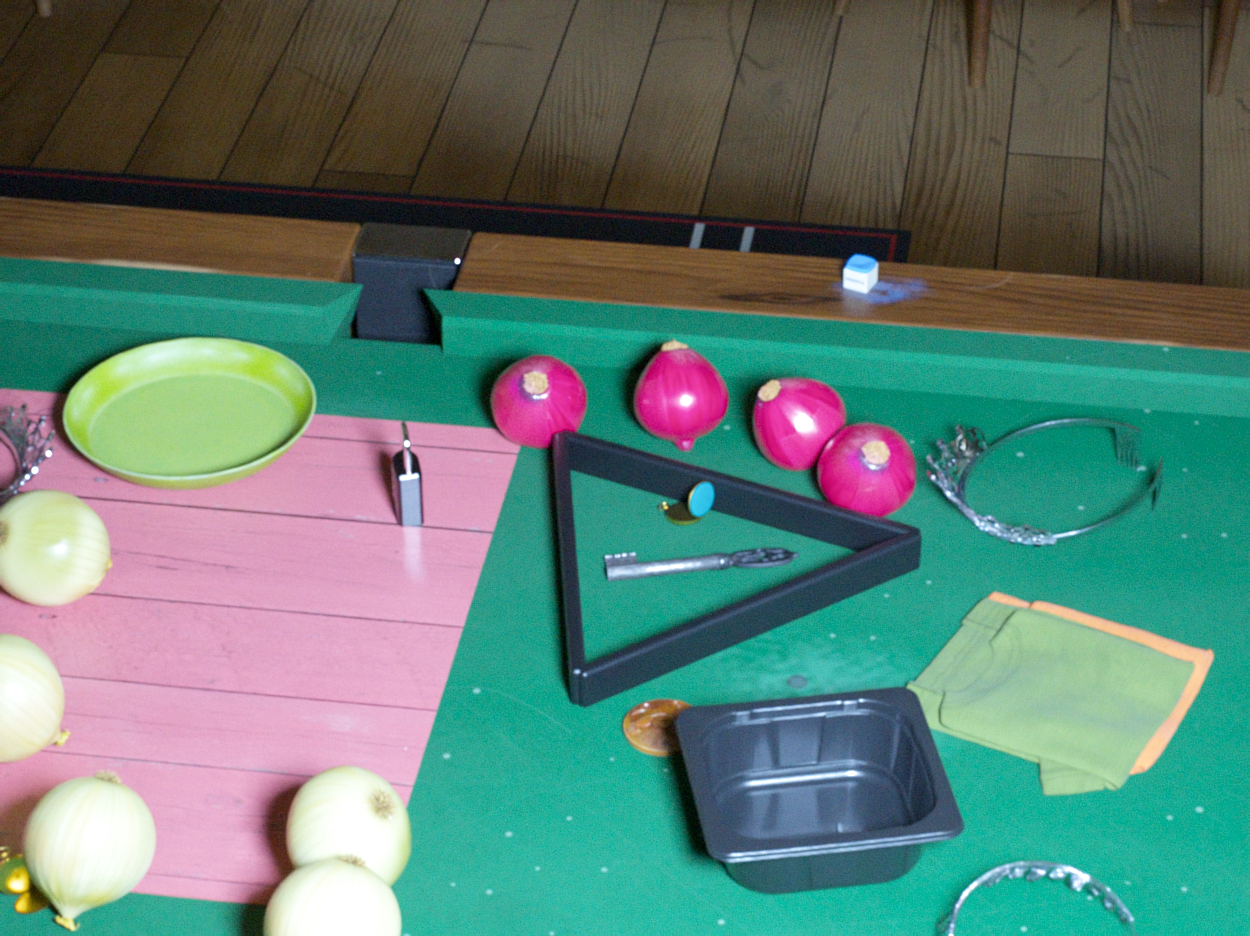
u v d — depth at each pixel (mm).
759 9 4993
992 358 2646
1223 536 2505
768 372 2686
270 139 4654
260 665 2374
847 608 2431
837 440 2505
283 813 2236
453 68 4835
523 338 2702
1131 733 2274
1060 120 4691
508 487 2565
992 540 2502
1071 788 2249
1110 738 2267
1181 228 4432
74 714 2328
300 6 5009
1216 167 4573
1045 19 4960
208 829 2223
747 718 2234
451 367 2712
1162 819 2229
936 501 2546
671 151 4619
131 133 4671
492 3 5014
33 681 2233
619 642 2398
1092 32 4923
